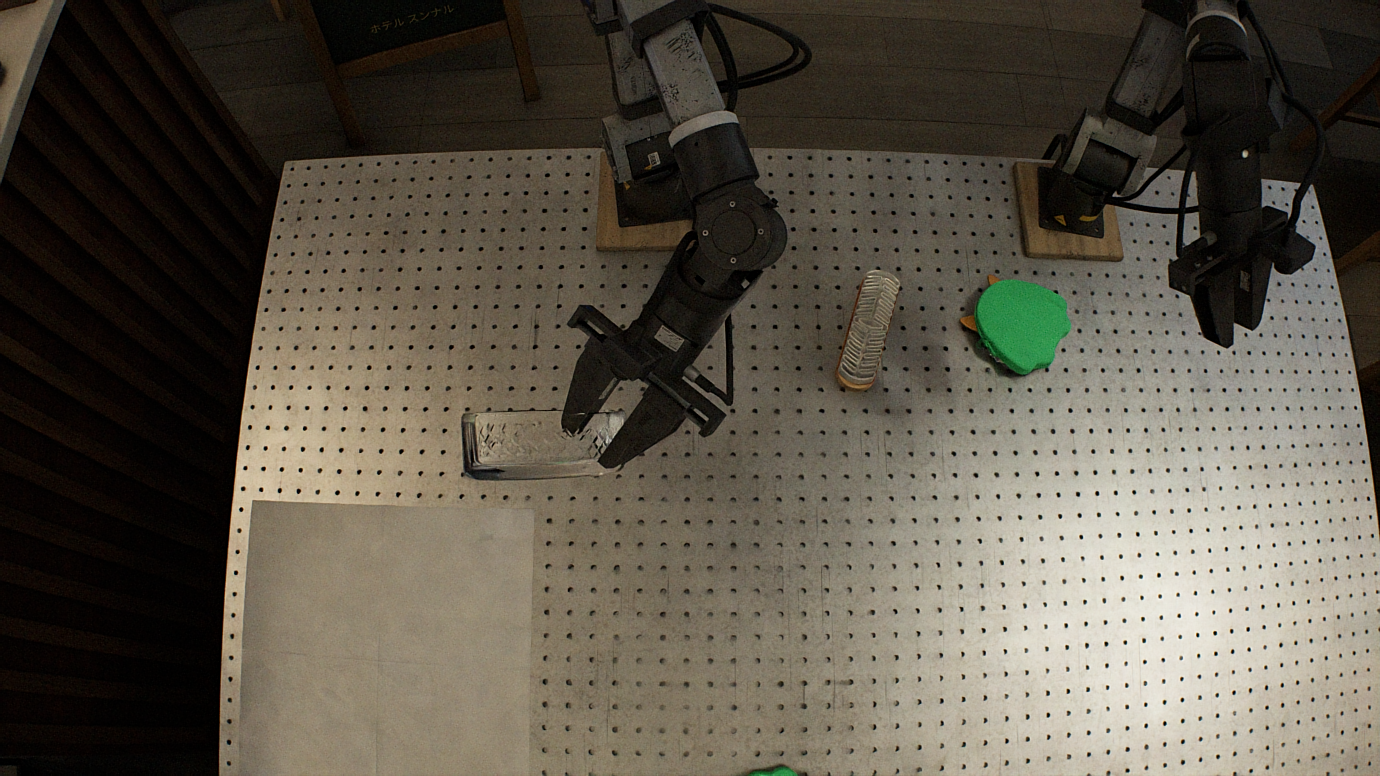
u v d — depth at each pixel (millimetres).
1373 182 2157
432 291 1181
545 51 2234
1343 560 1070
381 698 1030
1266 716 1012
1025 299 1153
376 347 1159
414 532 1089
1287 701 1016
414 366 1152
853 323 1140
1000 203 1221
